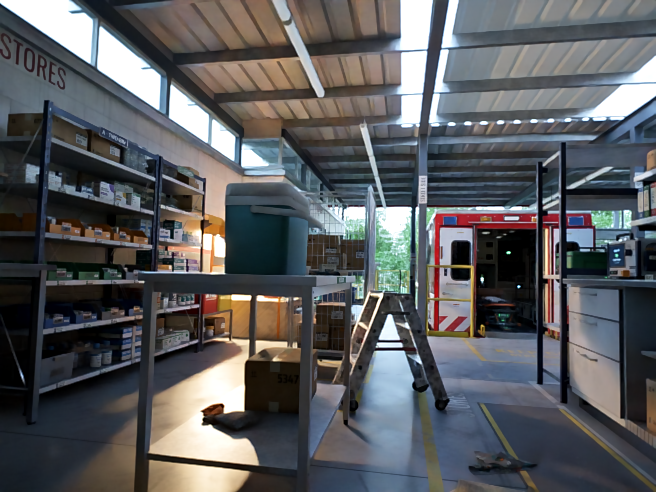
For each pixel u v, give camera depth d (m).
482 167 9.778
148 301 1.570
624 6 3.975
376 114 6.820
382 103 6.367
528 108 6.454
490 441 2.335
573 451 2.216
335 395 2.346
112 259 3.902
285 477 1.862
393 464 2.019
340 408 2.839
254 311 2.671
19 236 2.649
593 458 2.135
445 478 1.892
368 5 4.060
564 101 6.125
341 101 6.333
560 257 3.165
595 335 2.649
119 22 4.053
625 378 2.325
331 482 1.829
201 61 4.994
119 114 4.036
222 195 6.348
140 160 3.701
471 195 13.038
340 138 8.062
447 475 1.922
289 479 1.845
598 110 6.281
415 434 2.409
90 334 3.477
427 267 6.509
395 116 6.812
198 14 4.278
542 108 6.477
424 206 6.450
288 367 2.039
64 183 3.085
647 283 2.031
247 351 4.779
